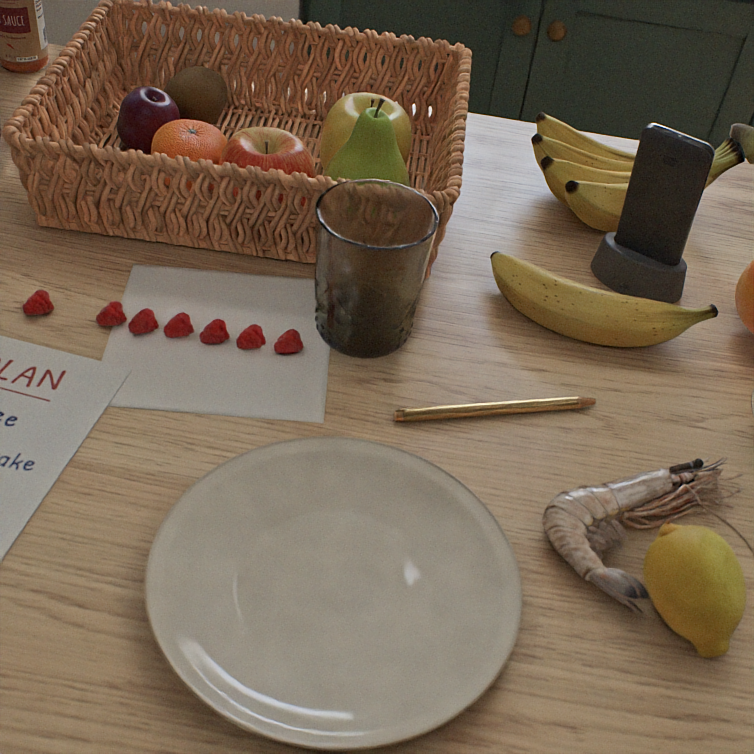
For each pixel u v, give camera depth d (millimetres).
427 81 888
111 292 705
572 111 1834
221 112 861
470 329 715
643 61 1751
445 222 707
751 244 835
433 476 584
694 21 1684
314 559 547
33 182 716
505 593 529
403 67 884
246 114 902
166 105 803
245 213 721
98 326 678
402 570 547
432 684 492
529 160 900
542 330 723
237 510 560
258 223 723
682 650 535
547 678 514
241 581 532
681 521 602
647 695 513
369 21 1776
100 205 730
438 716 472
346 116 784
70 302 693
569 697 507
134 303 699
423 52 873
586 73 1781
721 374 707
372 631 517
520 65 1781
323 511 572
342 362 676
